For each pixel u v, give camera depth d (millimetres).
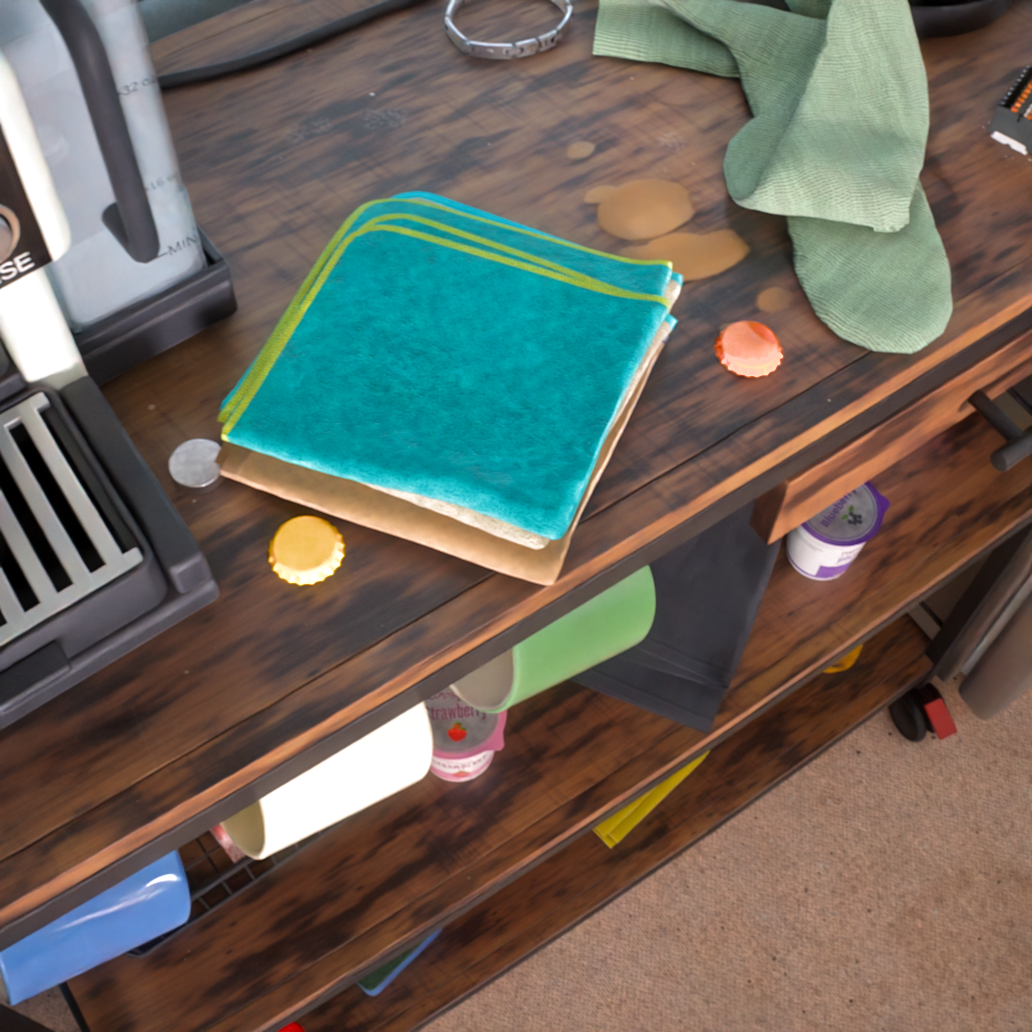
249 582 507
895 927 1274
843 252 594
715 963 1256
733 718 896
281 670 487
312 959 803
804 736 1239
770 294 591
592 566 519
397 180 627
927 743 1383
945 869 1307
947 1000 1233
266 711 478
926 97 644
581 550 517
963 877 1302
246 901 822
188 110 655
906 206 595
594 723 893
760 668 917
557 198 621
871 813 1340
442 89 664
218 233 607
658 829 1189
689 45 674
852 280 586
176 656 490
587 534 521
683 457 542
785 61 654
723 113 657
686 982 1246
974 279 599
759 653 923
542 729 890
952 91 674
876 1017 1225
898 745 1382
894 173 606
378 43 684
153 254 464
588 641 616
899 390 582
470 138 643
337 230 608
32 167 312
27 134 304
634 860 1172
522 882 1160
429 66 674
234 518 523
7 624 441
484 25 693
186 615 488
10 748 468
